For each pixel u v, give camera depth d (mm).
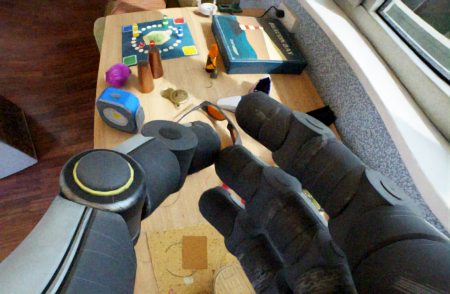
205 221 485
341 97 626
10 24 1571
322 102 692
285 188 98
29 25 1605
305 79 723
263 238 109
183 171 101
